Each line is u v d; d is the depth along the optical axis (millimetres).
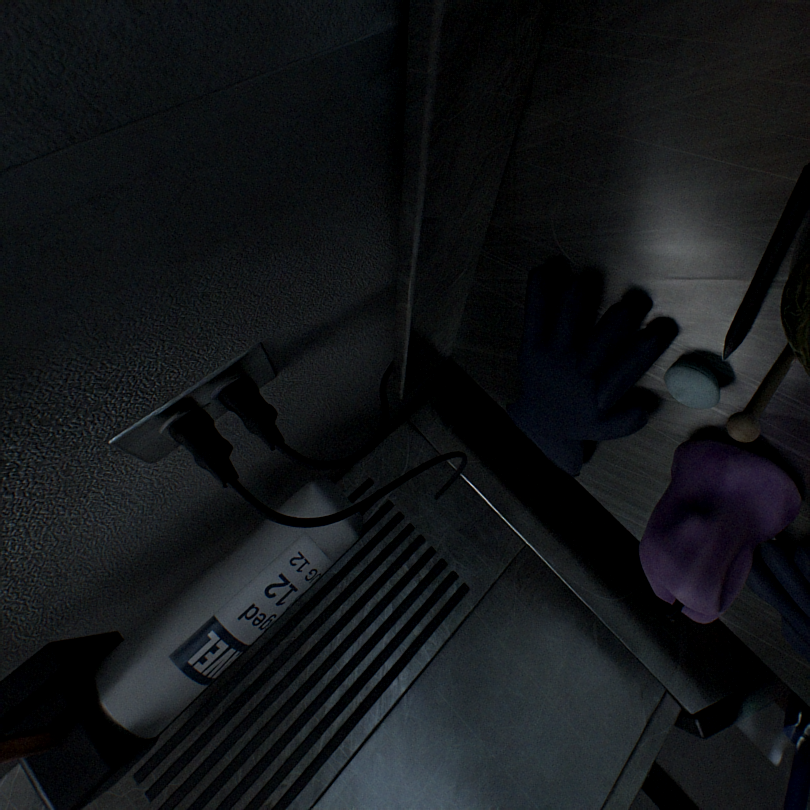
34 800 499
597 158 299
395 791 553
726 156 244
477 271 478
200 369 339
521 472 755
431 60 221
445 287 444
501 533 707
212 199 245
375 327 522
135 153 197
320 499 502
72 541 371
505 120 307
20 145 168
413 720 586
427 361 582
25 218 184
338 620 618
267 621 464
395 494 705
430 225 332
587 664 648
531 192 358
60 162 179
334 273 382
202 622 435
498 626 650
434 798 556
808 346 148
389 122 304
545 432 522
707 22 215
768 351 296
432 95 236
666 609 699
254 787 533
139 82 182
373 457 724
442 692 604
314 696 580
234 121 221
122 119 187
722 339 316
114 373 279
